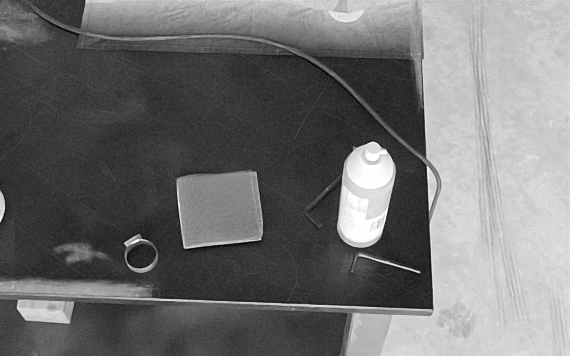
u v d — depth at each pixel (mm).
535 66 2460
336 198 1234
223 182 1242
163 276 1177
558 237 2194
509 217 2223
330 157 1268
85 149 1278
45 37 1382
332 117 1303
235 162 1265
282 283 1170
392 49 1364
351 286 1168
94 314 1868
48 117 1306
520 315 2092
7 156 1272
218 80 1338
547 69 2454
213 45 1370
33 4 1416
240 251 1194
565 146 2327
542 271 2148
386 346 2055
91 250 1196
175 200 1234
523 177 2281
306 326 1851
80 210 1227
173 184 1247
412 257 1188
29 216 1223
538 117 2374
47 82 1338
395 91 1326
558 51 2486
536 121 2368
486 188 2265
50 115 1308
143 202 1233
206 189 1232
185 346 1831
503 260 2163
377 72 1344
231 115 1306
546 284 2131
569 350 2048
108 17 1400
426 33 2521
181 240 1203
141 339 1839
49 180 1252
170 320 1860
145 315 1866
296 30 1384
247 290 1166
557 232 2201
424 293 1162
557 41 2504
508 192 2259
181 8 1408
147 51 1367
